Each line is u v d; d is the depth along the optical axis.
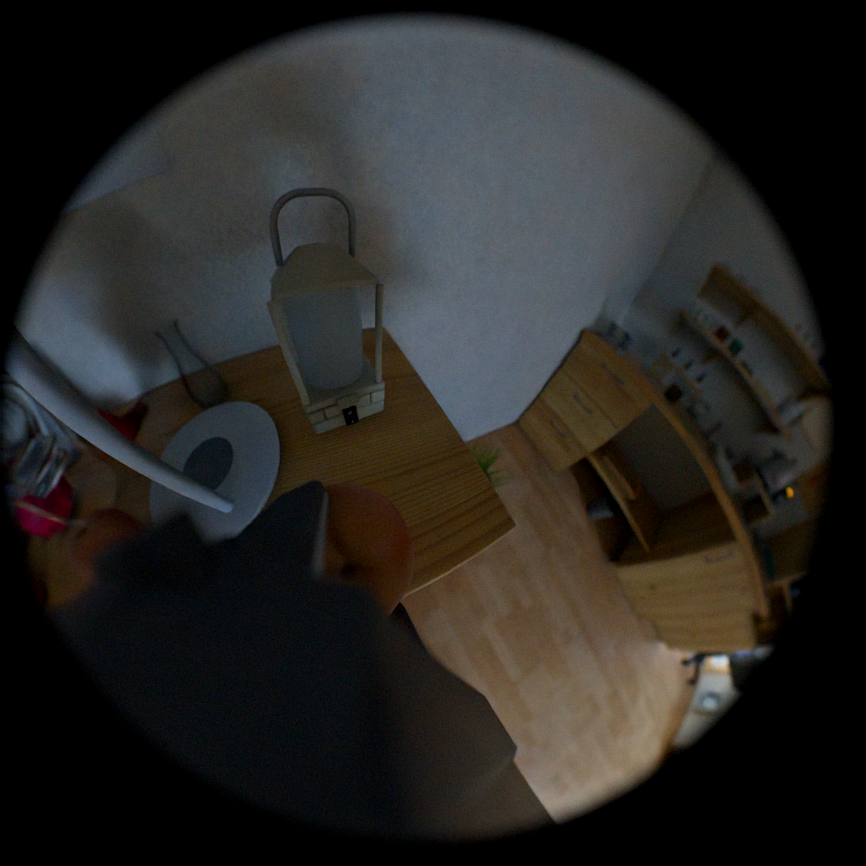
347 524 0.067
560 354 0.879
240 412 0.191
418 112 0.082
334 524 0.066
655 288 0.581
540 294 0.483
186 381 0.222
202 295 0.170
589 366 0.810
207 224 0.106
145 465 0.054
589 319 0.715
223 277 0.173
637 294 0.698
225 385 0.231
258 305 0.237
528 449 1.366
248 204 0.118
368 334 0.359
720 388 0.400
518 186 0.206
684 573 0.380
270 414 0.216
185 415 0.187
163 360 0.187
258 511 0.143
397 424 0.239
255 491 0.147
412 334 0.442
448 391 0.709
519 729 0.300
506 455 1.301
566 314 0.615
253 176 0.092
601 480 1.299
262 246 0.173
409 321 0.409
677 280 0.439
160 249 0.084
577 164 0.151
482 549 0.167
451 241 0.286
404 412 0.252
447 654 0.584
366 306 0.338
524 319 0.554
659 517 0.786
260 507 0.144
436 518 0.179
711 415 0.476
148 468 0.056
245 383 0.240
